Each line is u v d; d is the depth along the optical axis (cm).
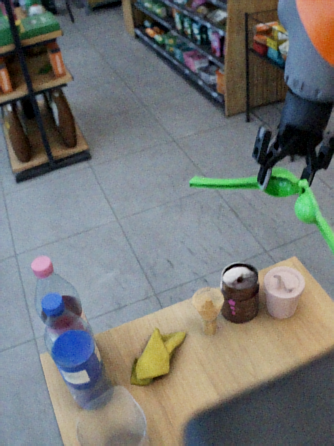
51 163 302.2
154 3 405.5
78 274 234.3
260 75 321.8
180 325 96.9
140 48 458.0
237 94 324.7
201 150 305.5
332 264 220.7
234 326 95.2
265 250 232.8
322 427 15.2
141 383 87.2
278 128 71.5
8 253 251.3
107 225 259.8
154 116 346.5
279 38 260.1
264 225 246.4
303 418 15.5
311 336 91.0
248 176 279.5
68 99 386.5
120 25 524.7
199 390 85.2
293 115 68.0
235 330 94.4
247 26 279.4
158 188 279.9
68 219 267.4
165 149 310.9
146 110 355.0
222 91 332.0
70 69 437.5
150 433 79.6
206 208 261.6
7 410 180.1
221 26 306.0
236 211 257.1
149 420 81.6
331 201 254.9
